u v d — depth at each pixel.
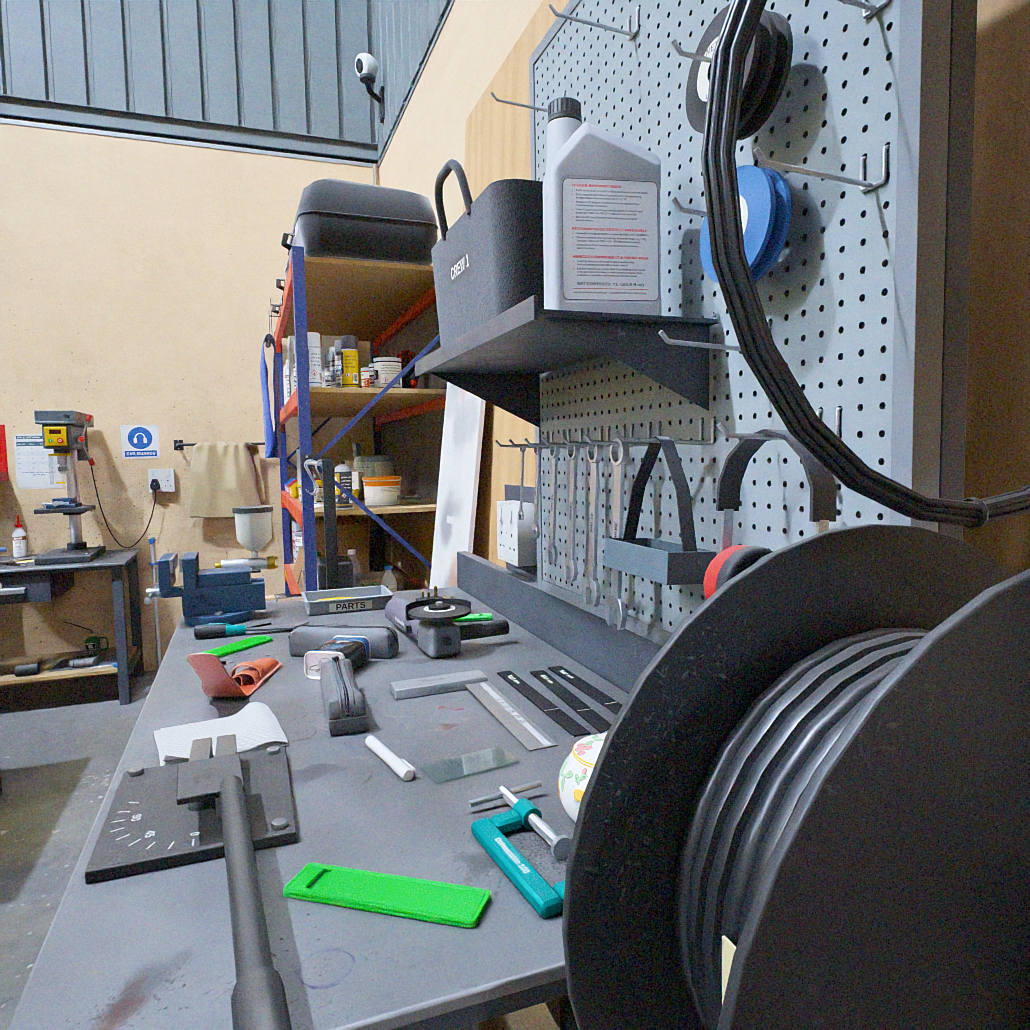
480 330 0.951
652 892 0.440
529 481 1.984
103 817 0.759
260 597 1.663
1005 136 0.762
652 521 1.029
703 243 0.789
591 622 1.233
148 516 4.127
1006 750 0.333
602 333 0.824
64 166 3.876
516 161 2.124
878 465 0.655
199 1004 0.497
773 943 0.291
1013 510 0.422
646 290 0.874
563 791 0.712
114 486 4.057
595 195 0.855
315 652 1.209
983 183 0.784
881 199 0.640
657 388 1.001
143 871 0.655
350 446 4.501
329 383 3.154
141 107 3.989
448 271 1.167
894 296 0.628
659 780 0.437
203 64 4.107
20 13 3.769
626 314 0.814
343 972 0.525
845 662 0.446
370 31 4.416
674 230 0.945
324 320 3.695
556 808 0.760
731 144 0.339
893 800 0.310
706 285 0.885
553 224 0.851
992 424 0.770
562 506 1.323
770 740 0.422
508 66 2.205
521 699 1.097
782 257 0.759
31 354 3.878
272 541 4.373
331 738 0.959
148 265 4.046
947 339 0.624
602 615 1.183
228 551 4.289
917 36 0.596
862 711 0.305
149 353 4.076
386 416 4.098
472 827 0.705
